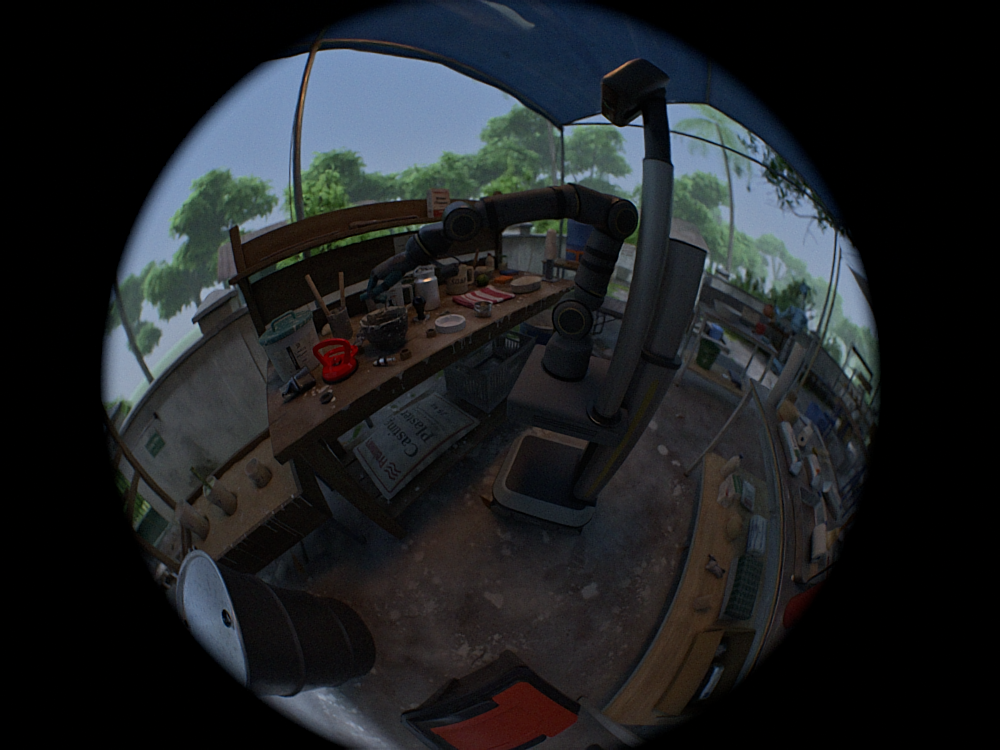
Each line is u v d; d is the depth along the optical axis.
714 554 0.447
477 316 0.792
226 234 4.290
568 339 0.535
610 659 0.348
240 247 0.351
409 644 0.470
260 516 0.421
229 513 0.364
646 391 0.442
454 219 0.291
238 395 0.913
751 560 0.274
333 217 0.617
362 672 0.258
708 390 1.670
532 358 0.665
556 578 0.743
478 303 0.792
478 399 1.358
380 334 0.558
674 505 0.910
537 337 1.798
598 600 0.618
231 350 0.800
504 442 1.390
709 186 6.449
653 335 0.386
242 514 0.388
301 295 0.668
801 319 1.062
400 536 0.876
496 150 8.926
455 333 0.689
